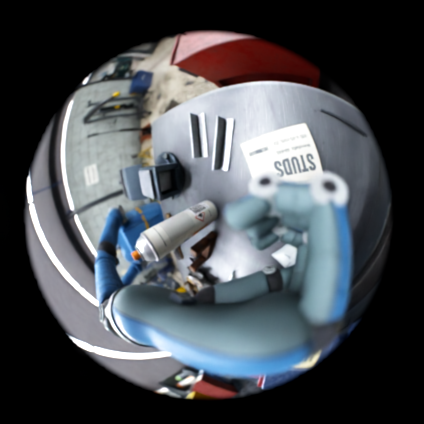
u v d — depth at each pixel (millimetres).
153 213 892
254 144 150
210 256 423
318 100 53
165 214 537
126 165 2062
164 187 311
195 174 318
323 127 83
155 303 59
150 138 1716
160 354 1012
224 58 102
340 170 95
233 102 163
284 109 115
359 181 65
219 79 250
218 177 276
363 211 69
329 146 93
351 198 91
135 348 726
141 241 183
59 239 708
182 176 343
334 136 75
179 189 335
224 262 400
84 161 1167
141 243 181
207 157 270
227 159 237
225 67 158
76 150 883
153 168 251
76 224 1850
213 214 306
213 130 226
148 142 1917
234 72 186
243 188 248
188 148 293
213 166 236
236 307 63
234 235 319
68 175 916
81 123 645
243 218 71
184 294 83
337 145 79
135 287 73
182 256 594
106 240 390
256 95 127
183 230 233
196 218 263
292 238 94
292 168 130
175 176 312
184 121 257
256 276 105
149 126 1598
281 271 102
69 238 1136
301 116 102
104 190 1799
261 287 93
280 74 122
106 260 257
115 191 2037
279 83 80
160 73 854
